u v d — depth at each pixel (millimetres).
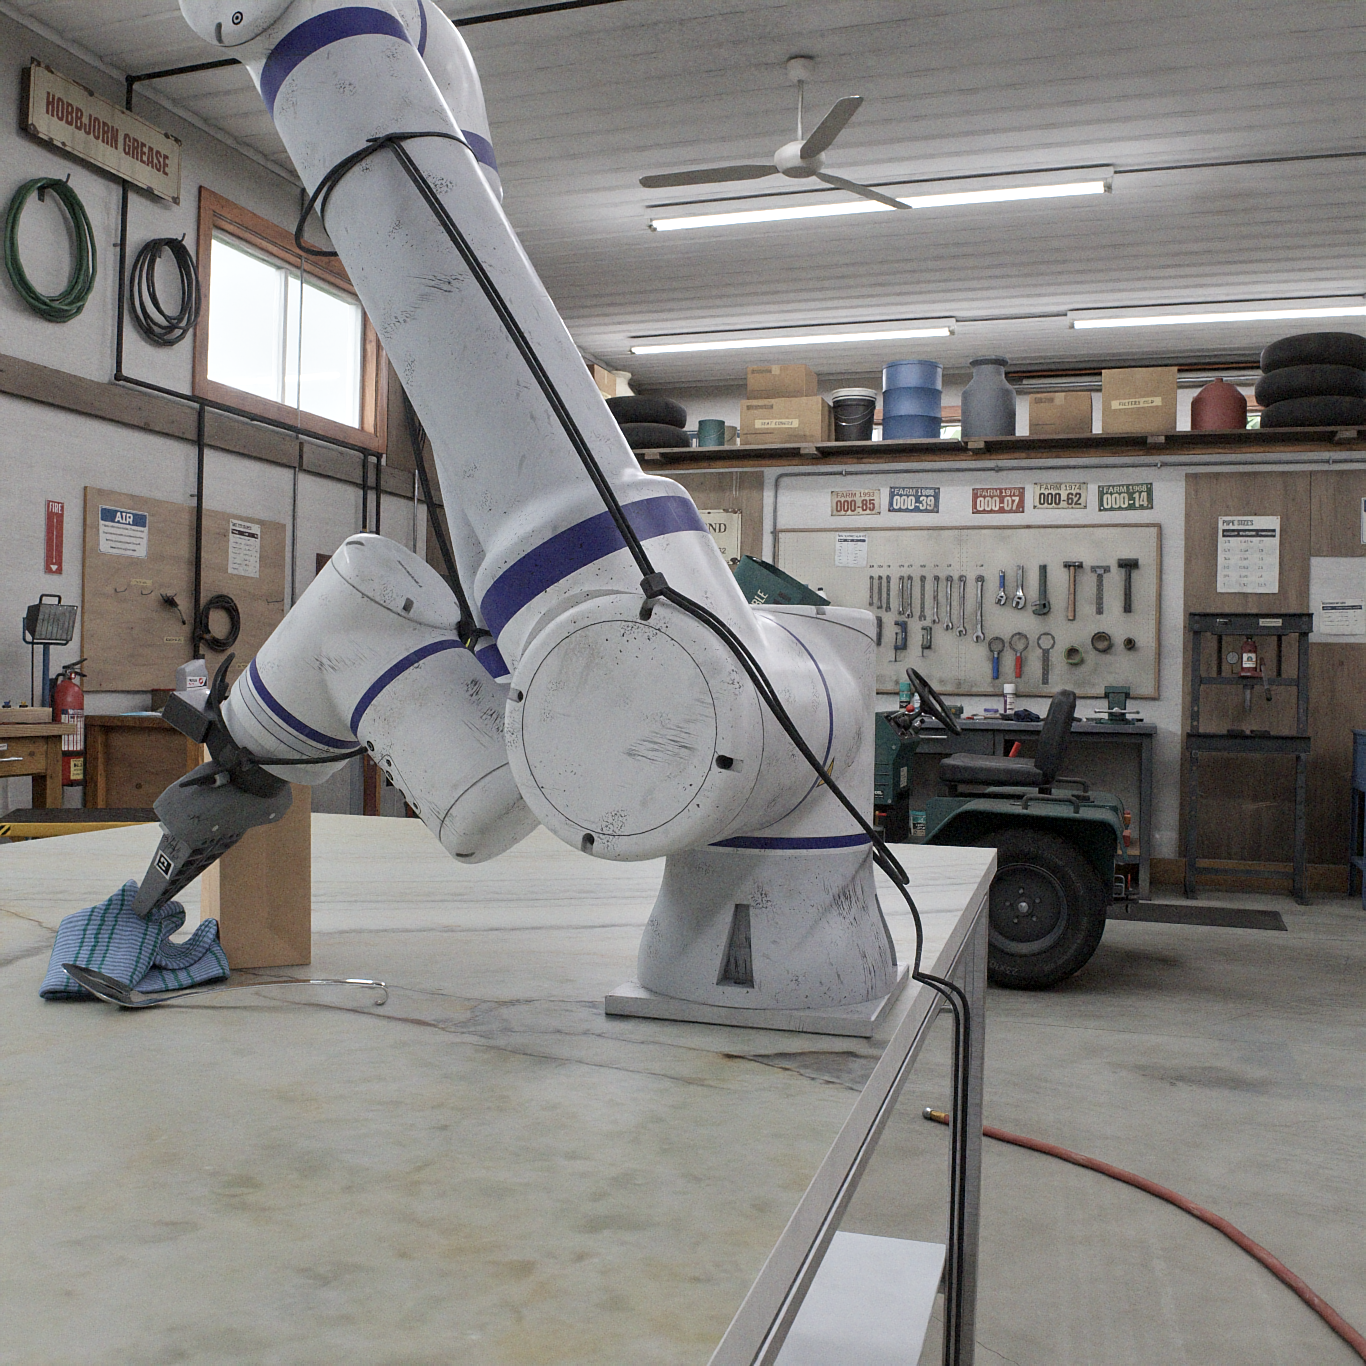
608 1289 529
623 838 781
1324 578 7222
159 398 5933
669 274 8489
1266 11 4916
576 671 793
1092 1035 4171
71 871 1597
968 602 7806
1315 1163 3031
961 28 5170
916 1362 1659
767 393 8038
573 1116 743
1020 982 4765
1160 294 8650
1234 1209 2759
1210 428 7324
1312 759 7231
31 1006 950
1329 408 7002
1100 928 4697
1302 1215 2724
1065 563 7600
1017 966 4768
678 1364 470
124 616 5731
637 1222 597
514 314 866
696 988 954
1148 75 5487
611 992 979
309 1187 628
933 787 7892
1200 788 7415
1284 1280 2396
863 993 961
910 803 7935
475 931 1282
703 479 8334
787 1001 938
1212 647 7397
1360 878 7160
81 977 958
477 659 1045
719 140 6313
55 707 5272
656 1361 472
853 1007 946
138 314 5788
